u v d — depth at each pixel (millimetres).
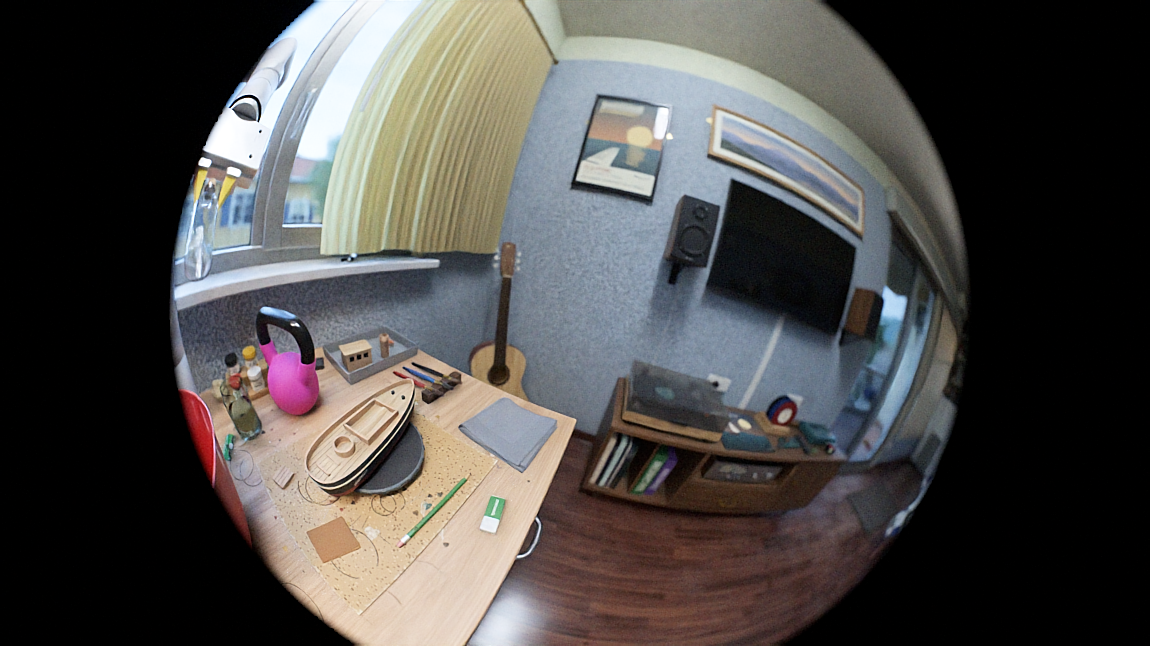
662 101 919
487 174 889
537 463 370
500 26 472
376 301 627
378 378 434
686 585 456
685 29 622
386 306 674
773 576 327
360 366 429
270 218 227
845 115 447
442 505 229
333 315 471
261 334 180
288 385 198
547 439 430
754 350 1045
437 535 185
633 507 927
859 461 829
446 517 216
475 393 515
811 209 808
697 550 641
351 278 512
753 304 1012
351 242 453
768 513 772
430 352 965
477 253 1120
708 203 790
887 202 496
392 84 318
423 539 169
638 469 901
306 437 197
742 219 892
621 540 730
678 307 1122
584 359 1295
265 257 249
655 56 839
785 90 644
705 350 1119
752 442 763
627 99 942
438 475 279
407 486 236
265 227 220
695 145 936
